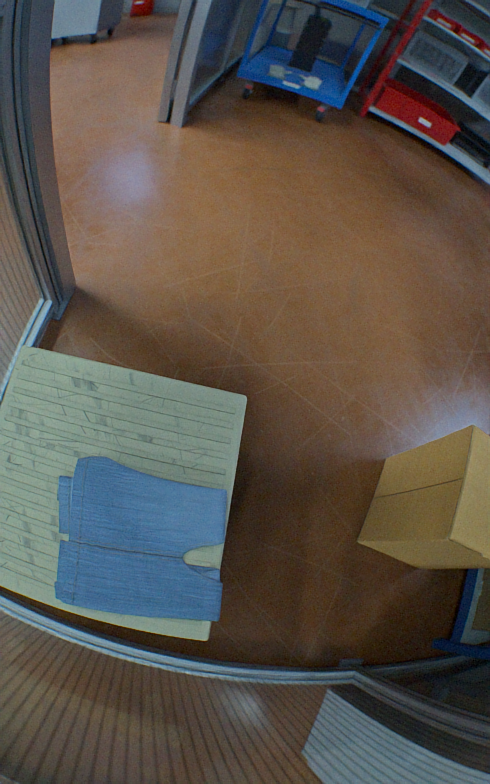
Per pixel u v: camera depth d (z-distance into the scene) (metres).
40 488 0.630
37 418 0.669
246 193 1.312
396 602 0.950
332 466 1.043
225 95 1.597
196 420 0.739
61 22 1.377
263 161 1.410
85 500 0.636
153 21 2.211
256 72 1.449
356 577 0.954
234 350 1.087
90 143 1.264
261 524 0.951
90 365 0.727
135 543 0.636
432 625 0.944
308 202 1.372
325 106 1.550
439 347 1.286
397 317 1.276
